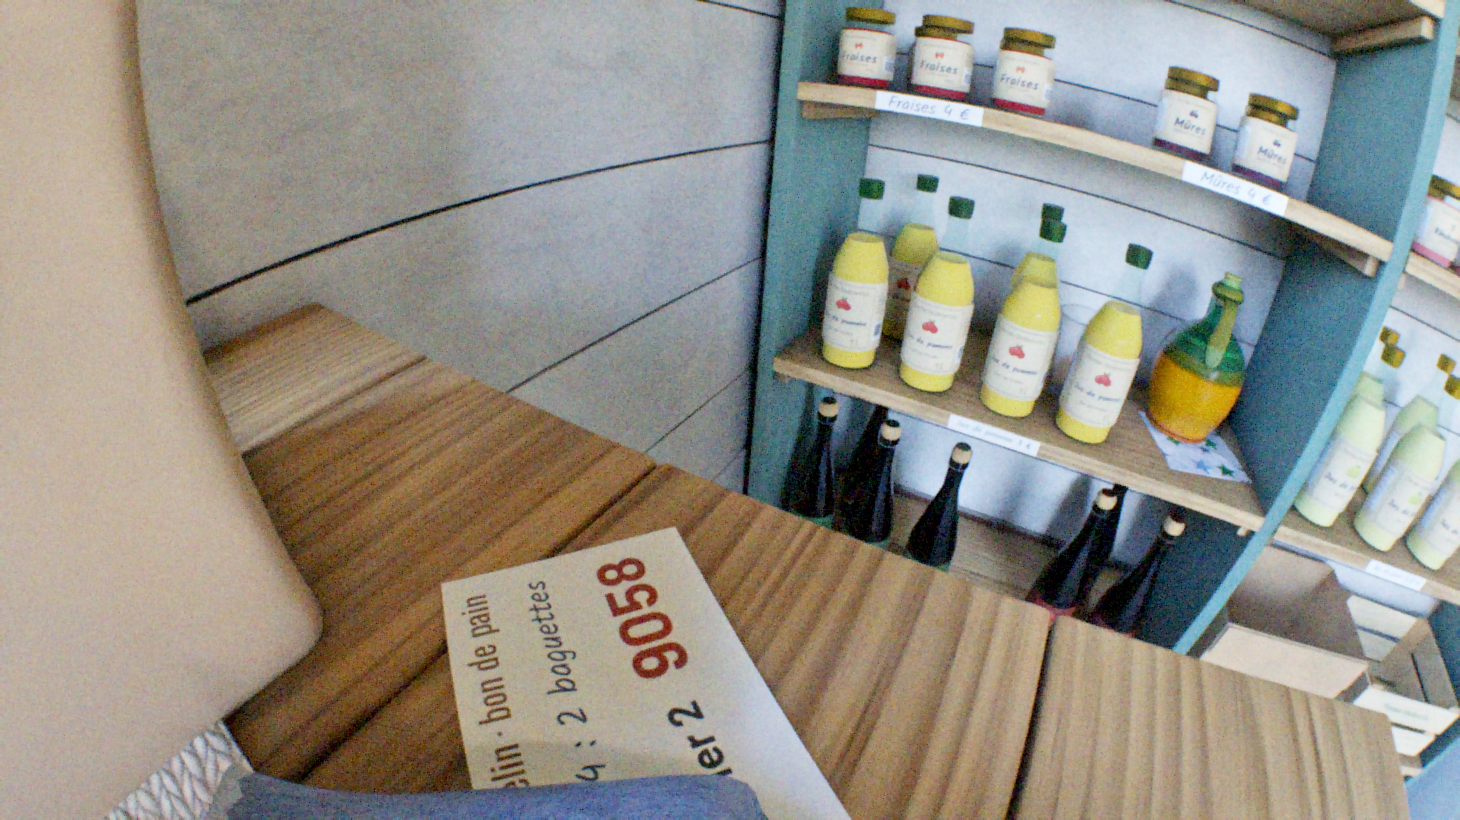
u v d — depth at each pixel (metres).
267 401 0.209
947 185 0.954
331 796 0.065
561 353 0.554
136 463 0.070
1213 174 0.494
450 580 0.146
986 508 1.203
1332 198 0.557
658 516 0.177
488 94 0.376
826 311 0.855
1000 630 0.146
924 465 1.232
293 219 0.278
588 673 0.126
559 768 0.104
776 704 0.124
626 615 0.142
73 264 0.051
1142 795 0.101
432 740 0.105
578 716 0.116
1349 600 0.804
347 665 0.117
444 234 0.390
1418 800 0.548
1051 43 0.561
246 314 0.267
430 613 0.136
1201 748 0.109
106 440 0.064
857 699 0.128
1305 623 0.842
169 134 0.188
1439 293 0.557
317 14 0.236
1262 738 0.108
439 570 0.149
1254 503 0.639
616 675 0.127
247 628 0.098
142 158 0.058
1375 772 0.088
